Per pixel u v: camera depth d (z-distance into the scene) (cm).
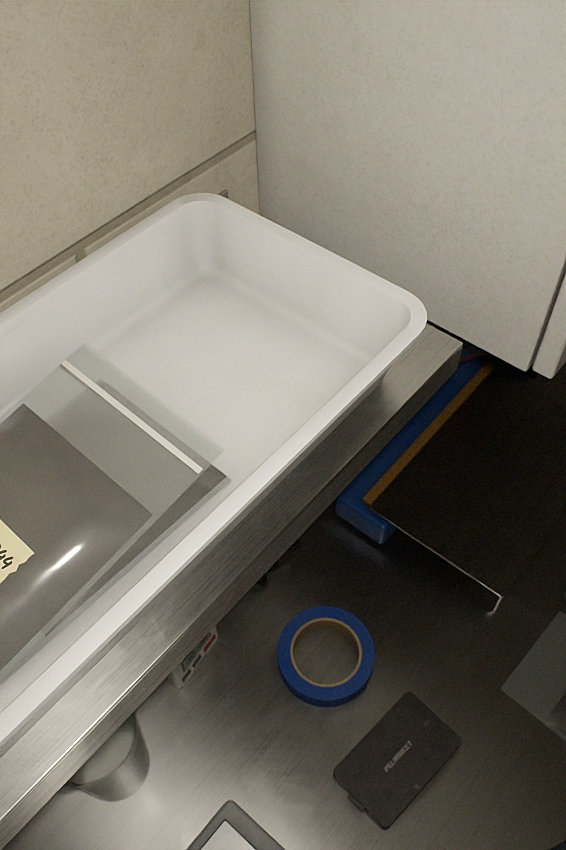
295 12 51.4
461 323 59.7
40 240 50.1
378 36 48.3
